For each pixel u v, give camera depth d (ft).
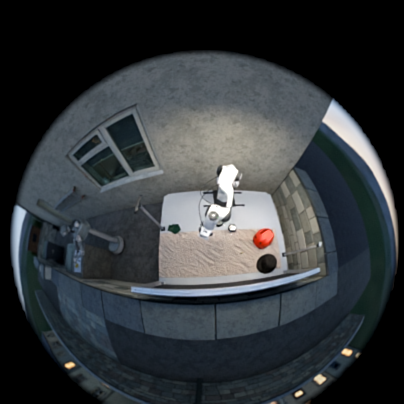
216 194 4.821
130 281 6.208
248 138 3.025
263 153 3.651
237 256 4.193
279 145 2.967
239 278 3.982
